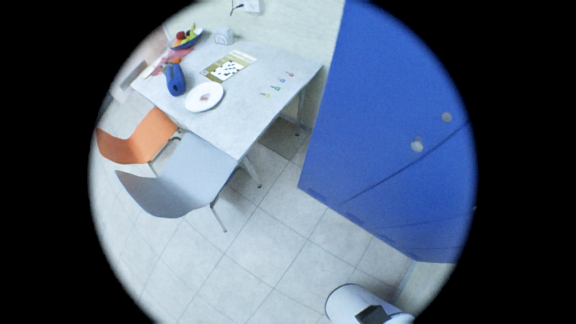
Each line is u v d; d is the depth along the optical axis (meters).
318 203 1.322
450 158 0.278
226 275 1.147
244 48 0.879
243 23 0.803
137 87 0.828
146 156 0.960
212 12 0.769
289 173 1.398
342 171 0.676
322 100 0.421
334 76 0.333
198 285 1.109
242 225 1.270
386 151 0.426
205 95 0.744
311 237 1.243
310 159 0.760
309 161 0.783
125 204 1.297
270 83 0.768
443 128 0.244
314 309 1.063
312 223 1.276
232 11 0.664
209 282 1.123
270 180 1.380
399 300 0.943
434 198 0.420
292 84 0.765
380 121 0.359
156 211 0.562
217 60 0.841
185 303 1.045
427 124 0.270
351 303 0.802
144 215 1.273
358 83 0.311
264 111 0.713
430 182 0.387
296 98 1.232
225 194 1.344
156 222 1.258
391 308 0.578
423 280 0.852
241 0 0.591
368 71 0.272
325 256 1.197
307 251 1.211
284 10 0.617
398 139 0.363
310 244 1.227
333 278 1.141
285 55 0.846
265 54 0.851
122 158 0.805
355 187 0.720
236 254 1.201
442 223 0.473
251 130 0.683
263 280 1.142
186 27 0.993
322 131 0.537
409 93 0.249
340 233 1.249
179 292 1.075
